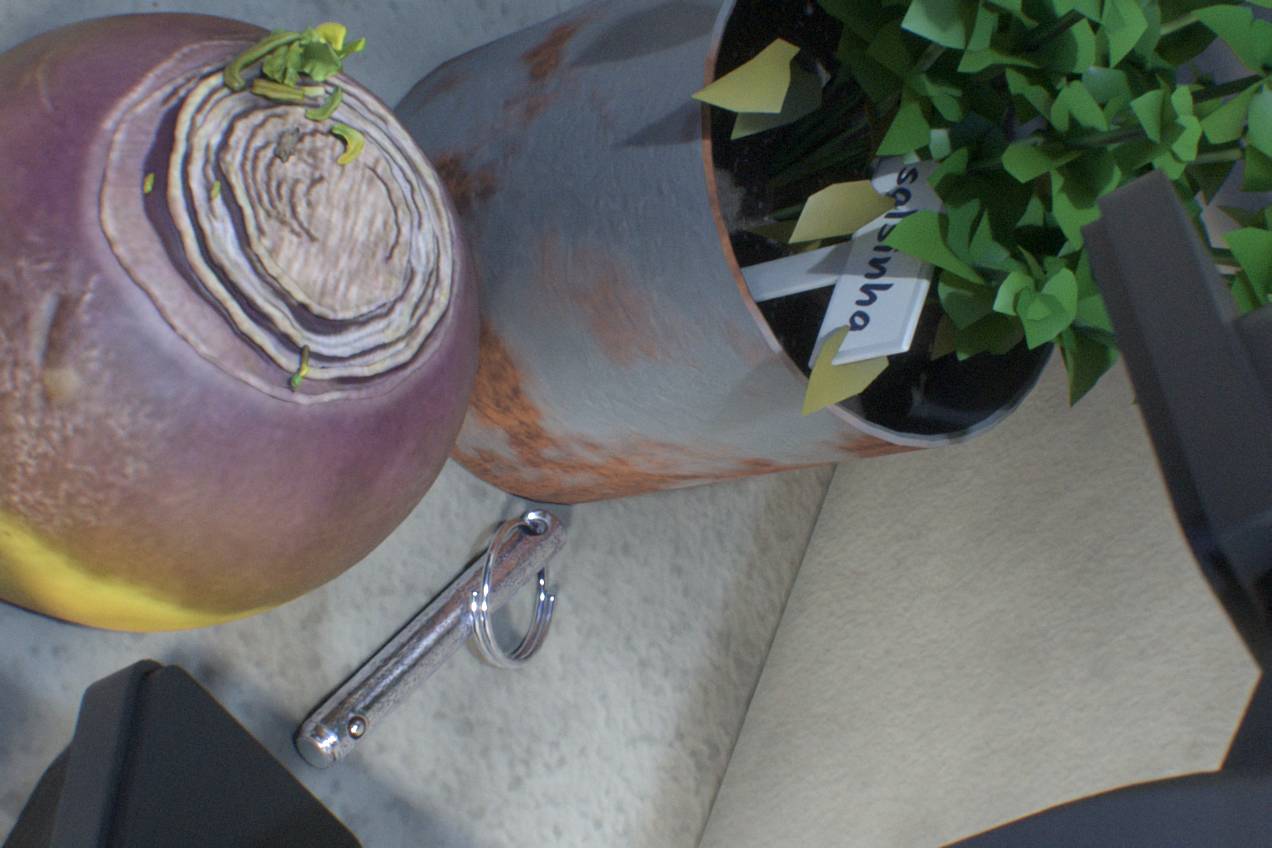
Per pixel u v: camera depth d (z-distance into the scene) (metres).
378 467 0.441
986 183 0.468
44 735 0.499
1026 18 0.418
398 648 0.553
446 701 0.572
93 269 0.410
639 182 0.494
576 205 0.509
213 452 0.419
